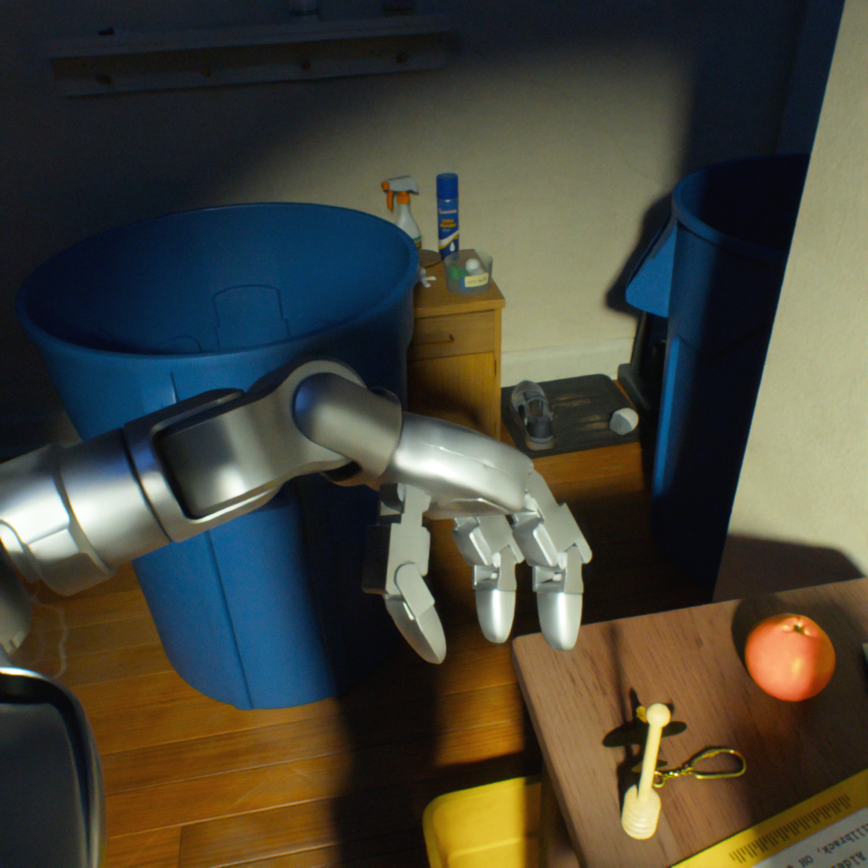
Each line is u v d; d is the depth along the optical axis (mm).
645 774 449
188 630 1409
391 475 412
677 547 1742
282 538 1262
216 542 1250
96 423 1153
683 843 471
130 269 1487
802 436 822
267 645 1393
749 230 1744
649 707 422
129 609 1744
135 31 1721
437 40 1868
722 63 2030
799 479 838
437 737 1451
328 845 1295
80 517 339
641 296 1589
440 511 457
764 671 536
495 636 483
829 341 759
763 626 550
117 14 1746
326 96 1910
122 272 1476
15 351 2121
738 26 1987
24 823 168
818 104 2113
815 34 2012
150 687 1569
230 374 1062
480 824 1254
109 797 1380
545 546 432
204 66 1749
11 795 173
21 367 2148
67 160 1889
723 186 1662
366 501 1328
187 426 353
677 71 2021
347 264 1540
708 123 2109
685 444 1610
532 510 432
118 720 1508
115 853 1298
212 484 355
